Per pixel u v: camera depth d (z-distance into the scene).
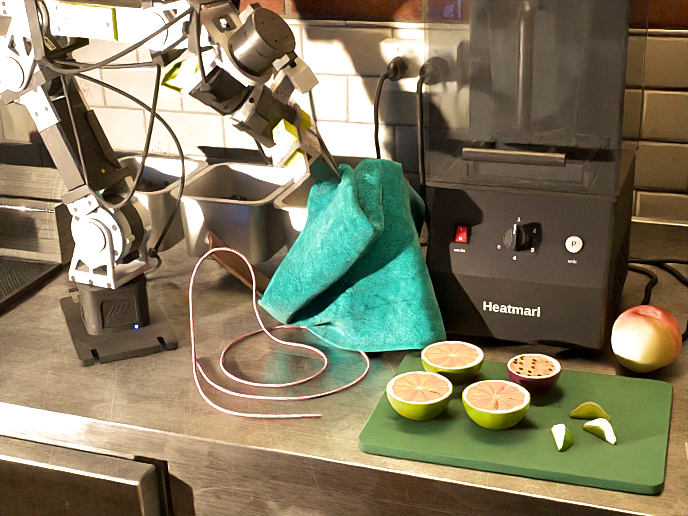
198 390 1.300
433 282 1.364
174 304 1.534
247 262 1.407
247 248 1.546
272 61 1.193
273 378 1.320
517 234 1.307
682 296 1.495
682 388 1.260
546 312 1.325
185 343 1.418
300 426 1.214
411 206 1.400
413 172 1.730
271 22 1.193
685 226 1.583
